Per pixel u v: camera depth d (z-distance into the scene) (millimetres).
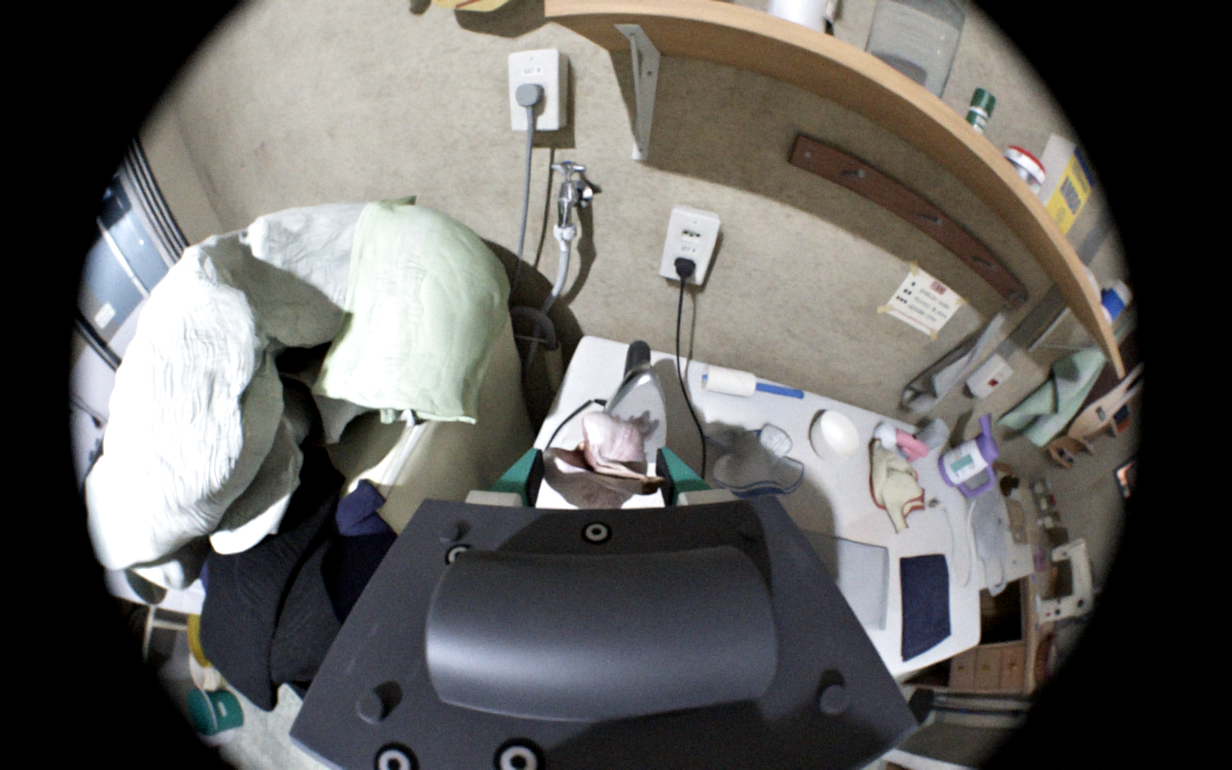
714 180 348
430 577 53
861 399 587
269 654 92
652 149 335
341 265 278
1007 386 340
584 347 631
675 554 52
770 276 443
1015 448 444
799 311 475
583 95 285
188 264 88
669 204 399
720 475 448
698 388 583
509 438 662
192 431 94
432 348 286
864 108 158
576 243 497
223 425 120
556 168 345
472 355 324
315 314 250
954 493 431
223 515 134
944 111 68
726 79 227
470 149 373
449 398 289
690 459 490
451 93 287
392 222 274
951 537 363
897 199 242
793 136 258
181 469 80
